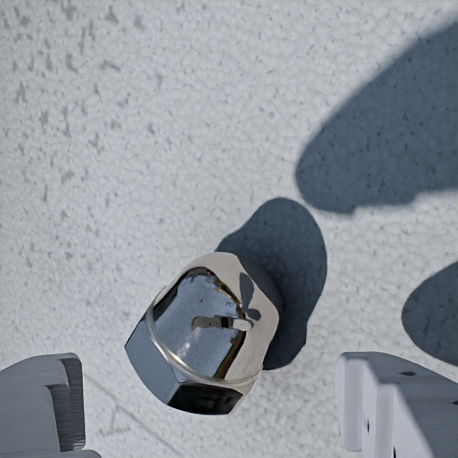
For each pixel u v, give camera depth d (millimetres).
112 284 176
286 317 148
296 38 137
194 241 159
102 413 185
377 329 136
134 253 170
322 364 144
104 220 174
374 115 130
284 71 139
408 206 129
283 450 153
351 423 121
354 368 119
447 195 124
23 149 188
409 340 133
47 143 182
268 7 139
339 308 140
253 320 136
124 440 182
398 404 106
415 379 110
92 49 168
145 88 160
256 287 138
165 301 141
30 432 97
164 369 140
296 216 143
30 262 193
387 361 117
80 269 182
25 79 183
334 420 145
